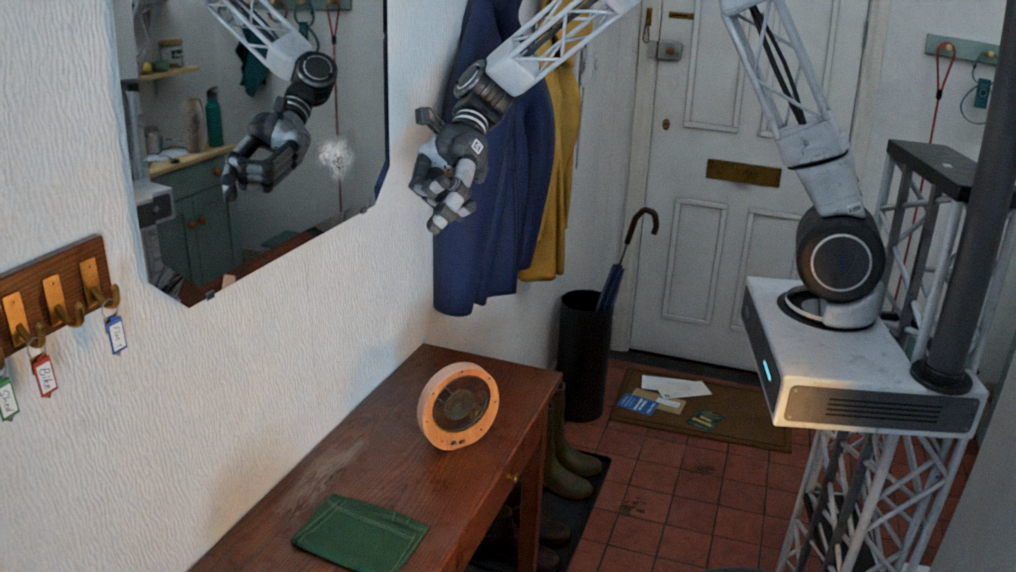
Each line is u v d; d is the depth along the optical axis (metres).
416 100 1.412
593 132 2.871
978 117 2.432
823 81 2.603
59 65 0.655
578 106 2.102
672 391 2.979
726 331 3.117
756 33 2.635
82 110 0.695
